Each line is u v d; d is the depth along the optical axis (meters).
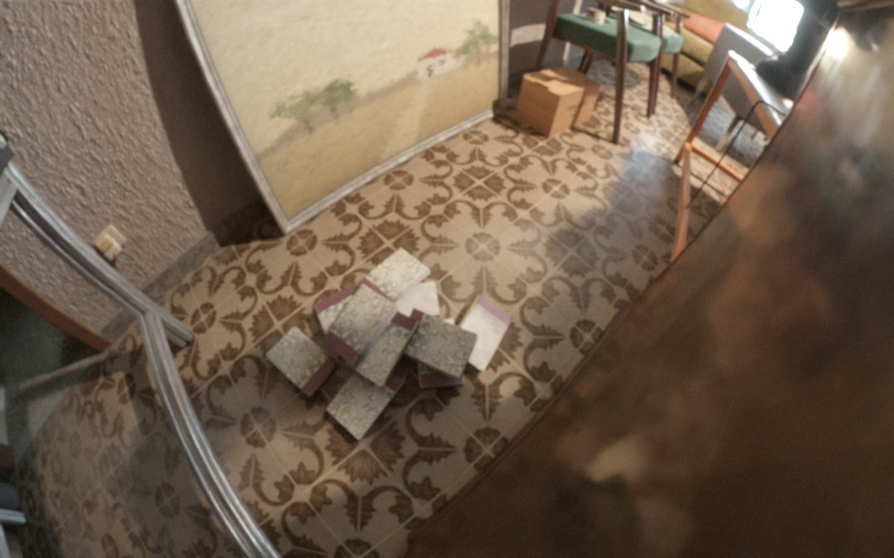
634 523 0.116
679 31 1.269
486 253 0.941
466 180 1.096
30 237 0.369
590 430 0.309
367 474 0.645
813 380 0.066
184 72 0.517
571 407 0.483
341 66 0.760
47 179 0.356
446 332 0.735
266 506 0.587
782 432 0.069
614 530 0.125
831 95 0.109
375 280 0.847
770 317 0.126
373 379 0.678
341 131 0.905
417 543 0.467
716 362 0.164
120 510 0.494
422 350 0.725
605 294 0.877
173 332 0.710
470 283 0.891
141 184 0.611
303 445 0.670
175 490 0.568
